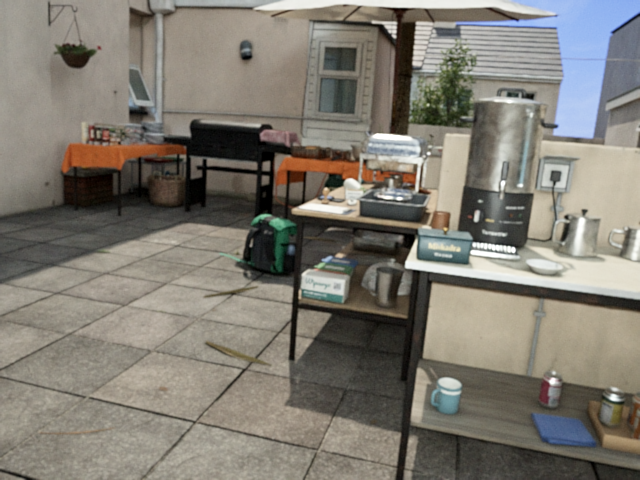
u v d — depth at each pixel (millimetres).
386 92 7792
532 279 1458
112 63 6492
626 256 1771
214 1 6919
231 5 6871
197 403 2109
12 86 5096
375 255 3435
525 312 2091
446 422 1691
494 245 1757
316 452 1861
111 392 2139
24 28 5140
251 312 3135
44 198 5689
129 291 3336
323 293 2492
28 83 5279
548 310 2067
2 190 5140
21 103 5228
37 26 5292
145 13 7086
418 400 1817
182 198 6375
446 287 2154
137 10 6903
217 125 5797
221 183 7429
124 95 6802
